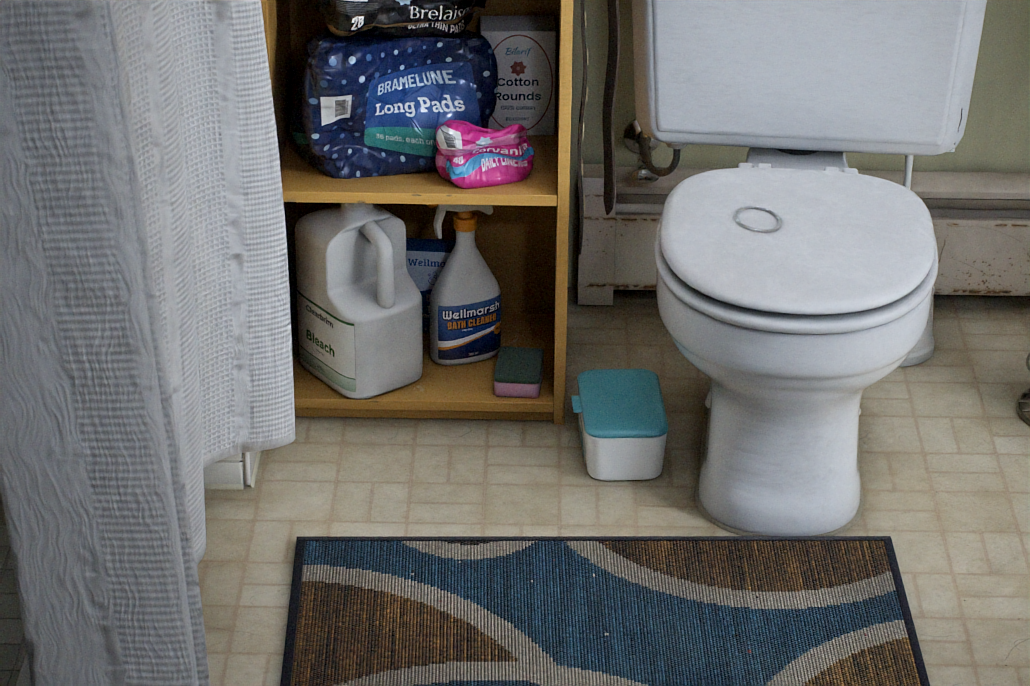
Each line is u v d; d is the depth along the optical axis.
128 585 2.352
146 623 2.368
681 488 3.515
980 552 3.380
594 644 3.170
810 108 3.516
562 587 3.280
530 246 3.834
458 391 3.675
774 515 3.392
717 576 3.305
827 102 3.508
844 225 3.279
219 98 3.157
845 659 3.147
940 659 3.167
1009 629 3.225
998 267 3.942
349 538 3.376
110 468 2.299
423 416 3.674
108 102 2.157
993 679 3.131
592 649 3.160
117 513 2.319
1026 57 3.850
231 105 3.164
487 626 3.202
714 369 3.205
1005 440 3.636
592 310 3.973
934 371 3.812
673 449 3.606
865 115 3.513
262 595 3.277
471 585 3.282
